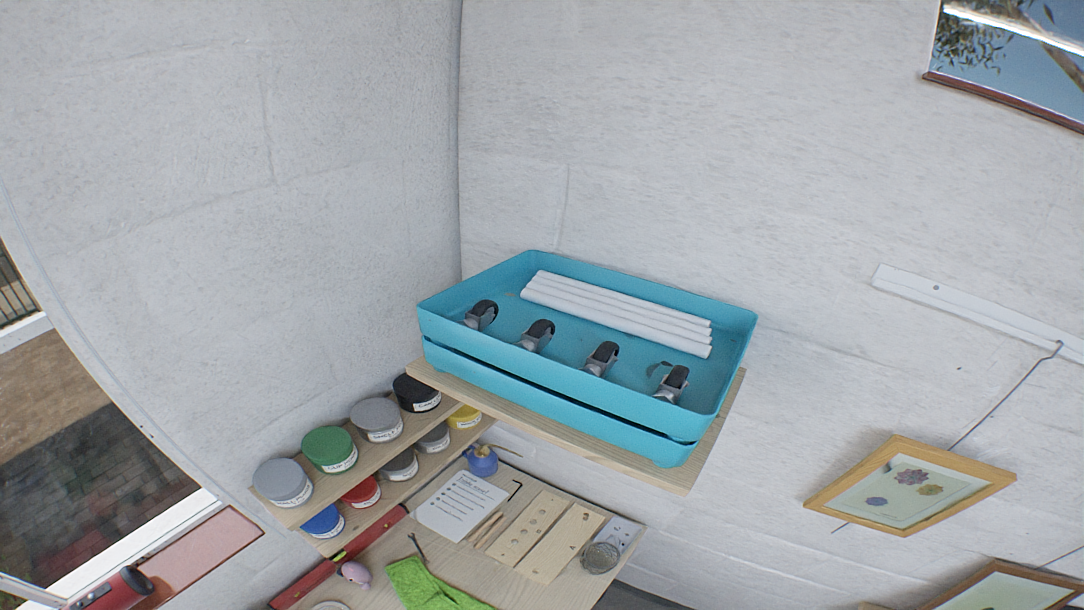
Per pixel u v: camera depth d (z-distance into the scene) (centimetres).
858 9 26.0
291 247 48.3
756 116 39.4
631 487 90.6
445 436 81.8
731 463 69.8
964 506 40.9
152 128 27.2
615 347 44.0
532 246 67.4
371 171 53.5
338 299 58.5
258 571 59.9
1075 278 25.3
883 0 23.9
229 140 34.9
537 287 59.1
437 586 74.1
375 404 67.4
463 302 55.8
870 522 54.6
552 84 49.7
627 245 58.2
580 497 105.2
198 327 40.8
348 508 67.9
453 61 54.8
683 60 39.7
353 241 56.4
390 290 66.9
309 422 62.1
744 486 71.1
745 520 76.3
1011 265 30.2
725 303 52.3
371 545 83.2
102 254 28.1
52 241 23.0
